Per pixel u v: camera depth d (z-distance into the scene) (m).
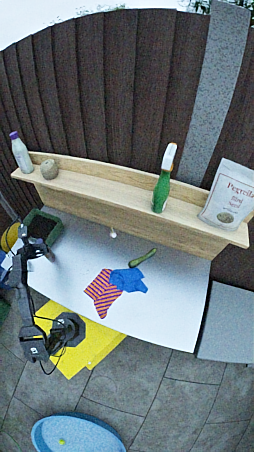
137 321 0.674
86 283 0.764
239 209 0.442
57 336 0.567
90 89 0.413
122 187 0.636
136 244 0.904
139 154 0.573
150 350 1.216
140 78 0.353
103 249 0.877
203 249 0.805
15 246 0.849
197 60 0.259
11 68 0.349
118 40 0.263
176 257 0.868
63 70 0.365
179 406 0.876
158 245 0.906
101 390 0.972
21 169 0.665
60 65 0.350
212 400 0.878
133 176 0.605
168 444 0.597
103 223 0.949
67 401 0.862
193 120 0.401
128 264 0.806
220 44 0.197
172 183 0.567
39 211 0.924
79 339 0.752
